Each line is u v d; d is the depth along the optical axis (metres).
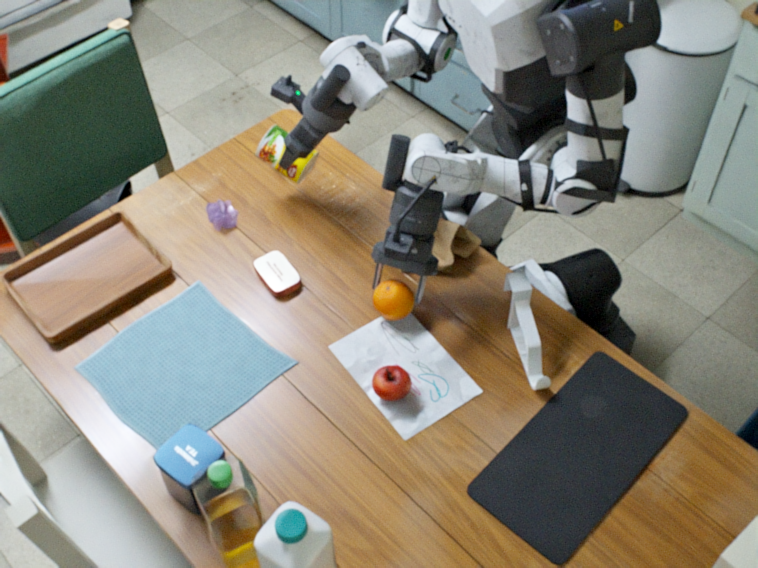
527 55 1.489
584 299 2.307
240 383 1.625
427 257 1.647
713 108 2.768
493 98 1.756
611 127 1.466
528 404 1.599
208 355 1.664
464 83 2.883
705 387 2.513
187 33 3.544
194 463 1.407
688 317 2.666
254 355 1.663
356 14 3.128
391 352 1.667
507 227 2.893
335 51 1.605
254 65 3.417
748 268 2.785
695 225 2.899
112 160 2.147
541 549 1.425
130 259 1.801
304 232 1.858
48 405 2.476
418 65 1.807
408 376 1.575
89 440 1.555
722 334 2.627
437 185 1.561
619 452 1.533
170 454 1.417
